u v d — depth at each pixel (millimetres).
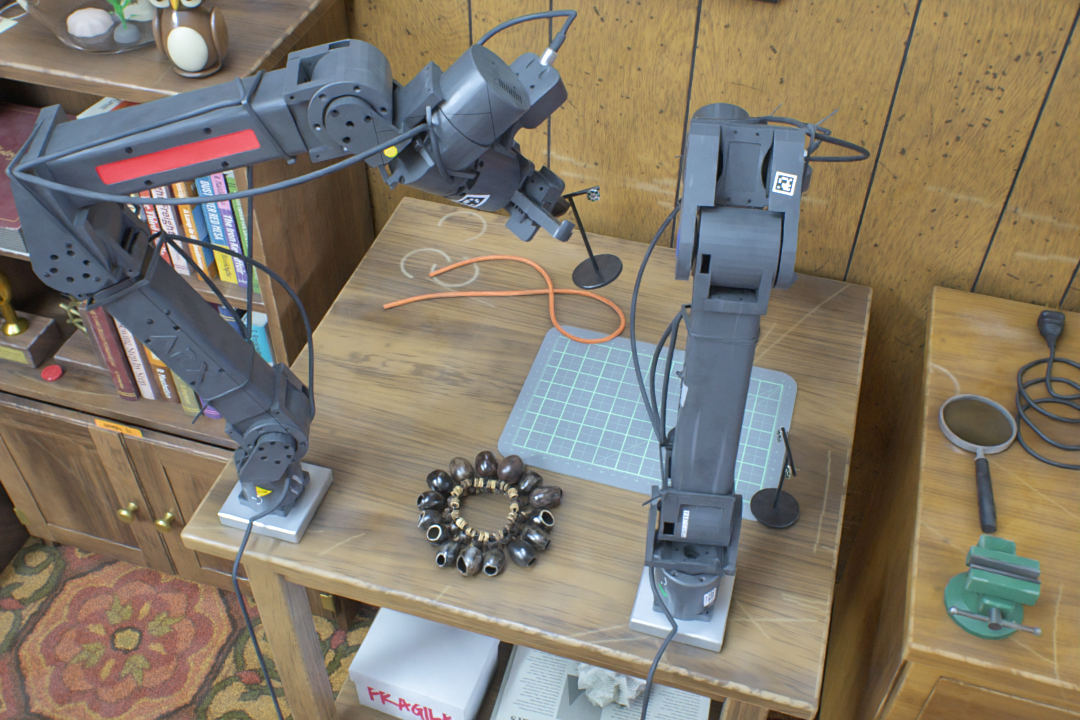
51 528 1871
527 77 857
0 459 1756
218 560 1777
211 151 790
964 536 1082
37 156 776
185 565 1817
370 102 768
